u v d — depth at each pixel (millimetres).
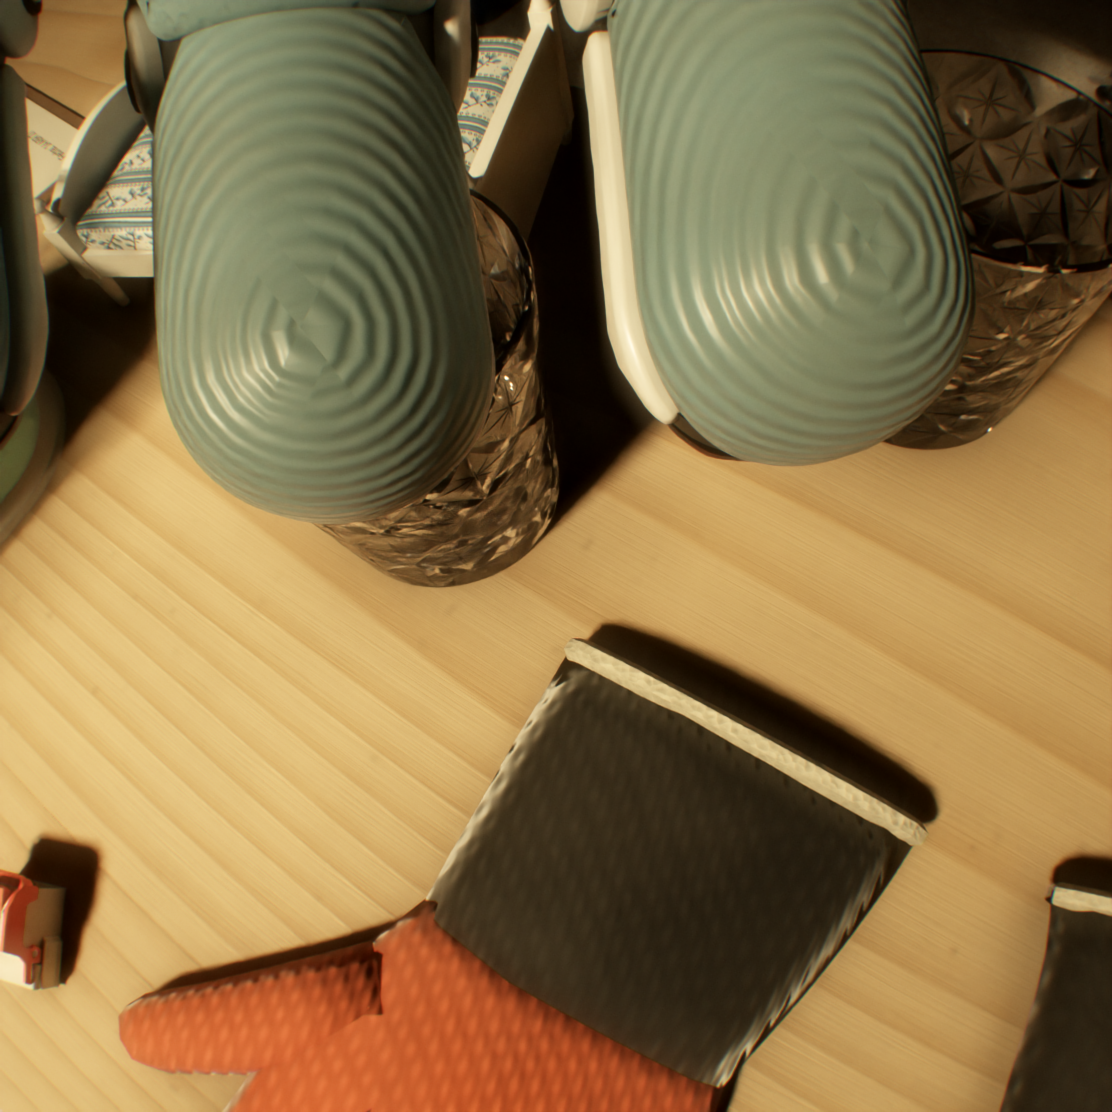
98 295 324
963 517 238
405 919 206
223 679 251
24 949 208
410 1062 176
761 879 188
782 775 201
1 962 212
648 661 236
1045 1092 161
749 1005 178
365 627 251
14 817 244
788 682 228
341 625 253
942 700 220
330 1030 189
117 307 319
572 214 301
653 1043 178
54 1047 214
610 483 258
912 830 194
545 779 207
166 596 265
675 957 179
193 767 242
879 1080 185
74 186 270
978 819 207
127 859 234
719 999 178
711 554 245
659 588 243
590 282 288
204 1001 196
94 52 413
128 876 232
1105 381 248
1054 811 204
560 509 257
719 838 193
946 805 210
